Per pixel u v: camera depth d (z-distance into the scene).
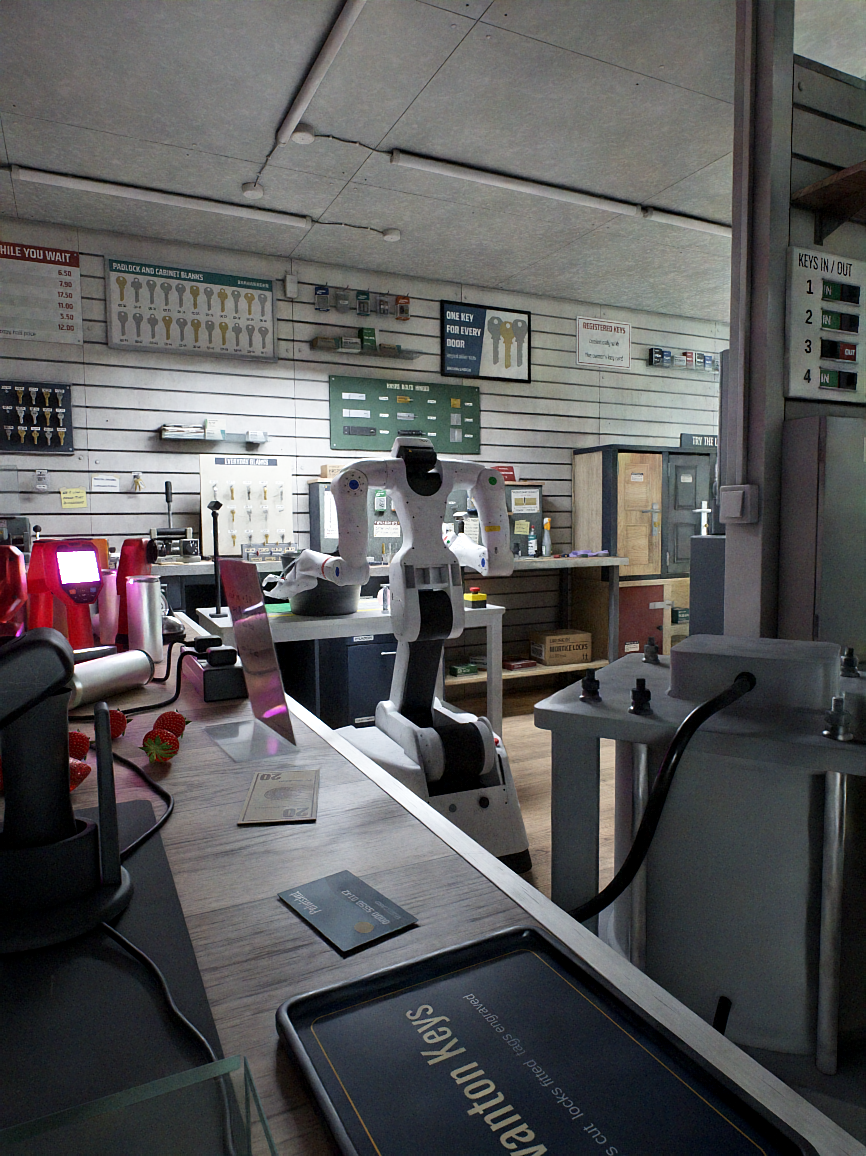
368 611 2.887
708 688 0.899
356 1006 0.371
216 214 3.269
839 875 0.751
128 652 1.112
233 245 3.635
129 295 3.499
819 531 1.506
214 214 3.269
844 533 1.529
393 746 2.280
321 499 3.783
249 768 0.753
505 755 2.200
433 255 3.802
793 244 1.556
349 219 3.339
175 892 0.495
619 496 4.378
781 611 1.595
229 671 1.044
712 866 0.822
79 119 2.493
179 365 3.624
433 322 4.202
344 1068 0.329
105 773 0.470
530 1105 0.307
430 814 0.629
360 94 2.366
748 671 0.874
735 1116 0.300
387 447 4.109
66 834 0.465
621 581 4.431
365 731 2.447
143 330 3.535
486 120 2.528
